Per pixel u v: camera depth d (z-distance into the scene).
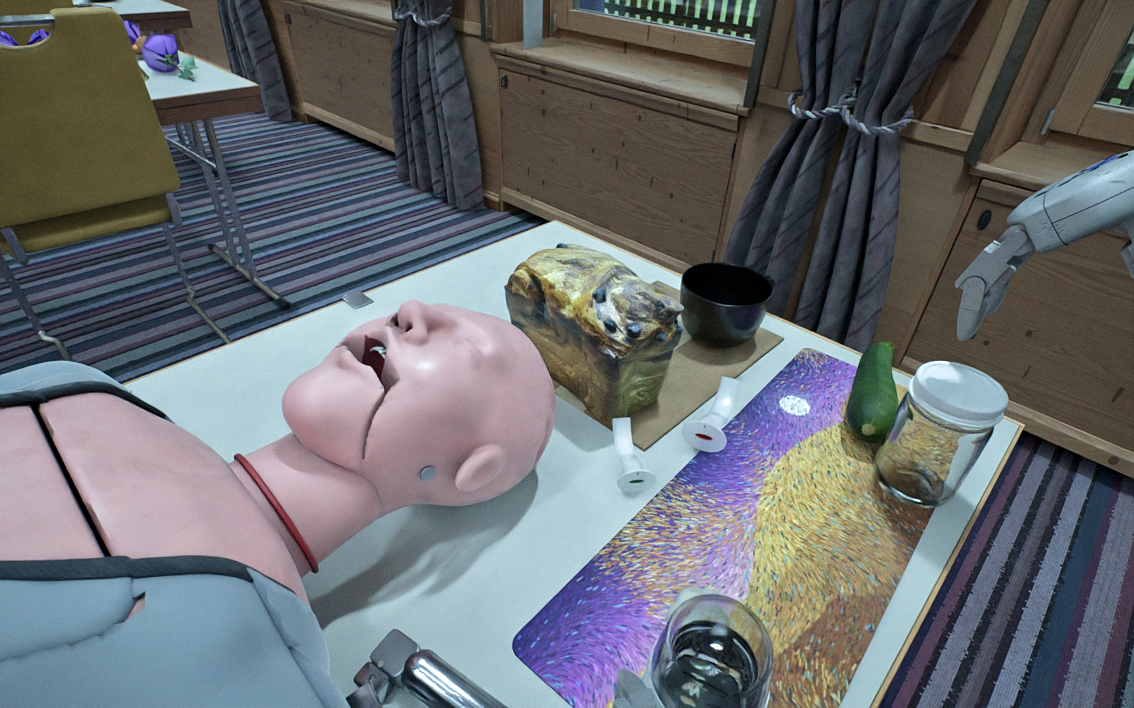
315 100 3.715
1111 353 1.528
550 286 0.626
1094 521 1.566
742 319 0.727
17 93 1.328
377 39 3.042
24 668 0.240
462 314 0.489
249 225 2.696
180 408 0.653
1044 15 1.353
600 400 0.637
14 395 0.365
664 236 2.332
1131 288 1.449
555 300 0.622
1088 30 1.533
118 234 2.568
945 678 1.220
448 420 0.438
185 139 3.555
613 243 2.509
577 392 0.676
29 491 0.304
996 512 1.574
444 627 0.471
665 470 0.614
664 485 0.598
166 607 0.280
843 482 0.609
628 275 0.637
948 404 0.512
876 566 0.532
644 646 0.464
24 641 0.244
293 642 0.324
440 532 0.541
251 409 0.657
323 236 2.645
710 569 0.521
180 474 0.358
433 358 0.436
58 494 0.308
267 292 2.204
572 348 0.644
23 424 0.347
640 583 0.507
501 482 0.509
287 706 0.293
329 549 0.435
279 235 2.632
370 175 3.242
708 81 2.135
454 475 0.475
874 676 0.457
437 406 0.429
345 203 2.935
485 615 0.481
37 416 0.387
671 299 0.615
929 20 1.440
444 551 0.526
